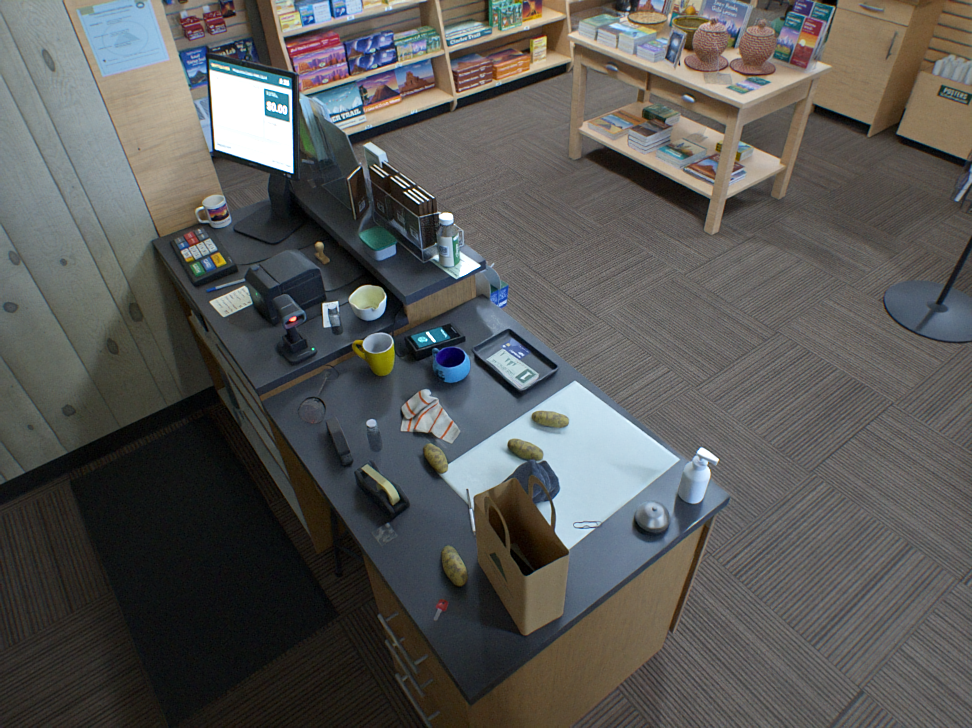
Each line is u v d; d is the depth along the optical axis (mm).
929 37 4521
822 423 2928
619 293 3611
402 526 1666
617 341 3343
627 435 1848
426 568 1583
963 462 2756
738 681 2173
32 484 2790
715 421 2956
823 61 4795
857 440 2856
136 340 2728
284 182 2496
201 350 2886
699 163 4031
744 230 3997
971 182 2941
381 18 4896
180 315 2786
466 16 5298
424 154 4797
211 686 2205
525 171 4578
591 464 1782
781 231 3978
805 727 2068
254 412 2305
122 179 2367
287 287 2101
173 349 2851
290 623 2351
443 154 4788
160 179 2452
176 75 2298
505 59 5411
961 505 2611
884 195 4228
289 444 1881
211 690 2197
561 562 1326
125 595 2445
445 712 1712
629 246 3916
